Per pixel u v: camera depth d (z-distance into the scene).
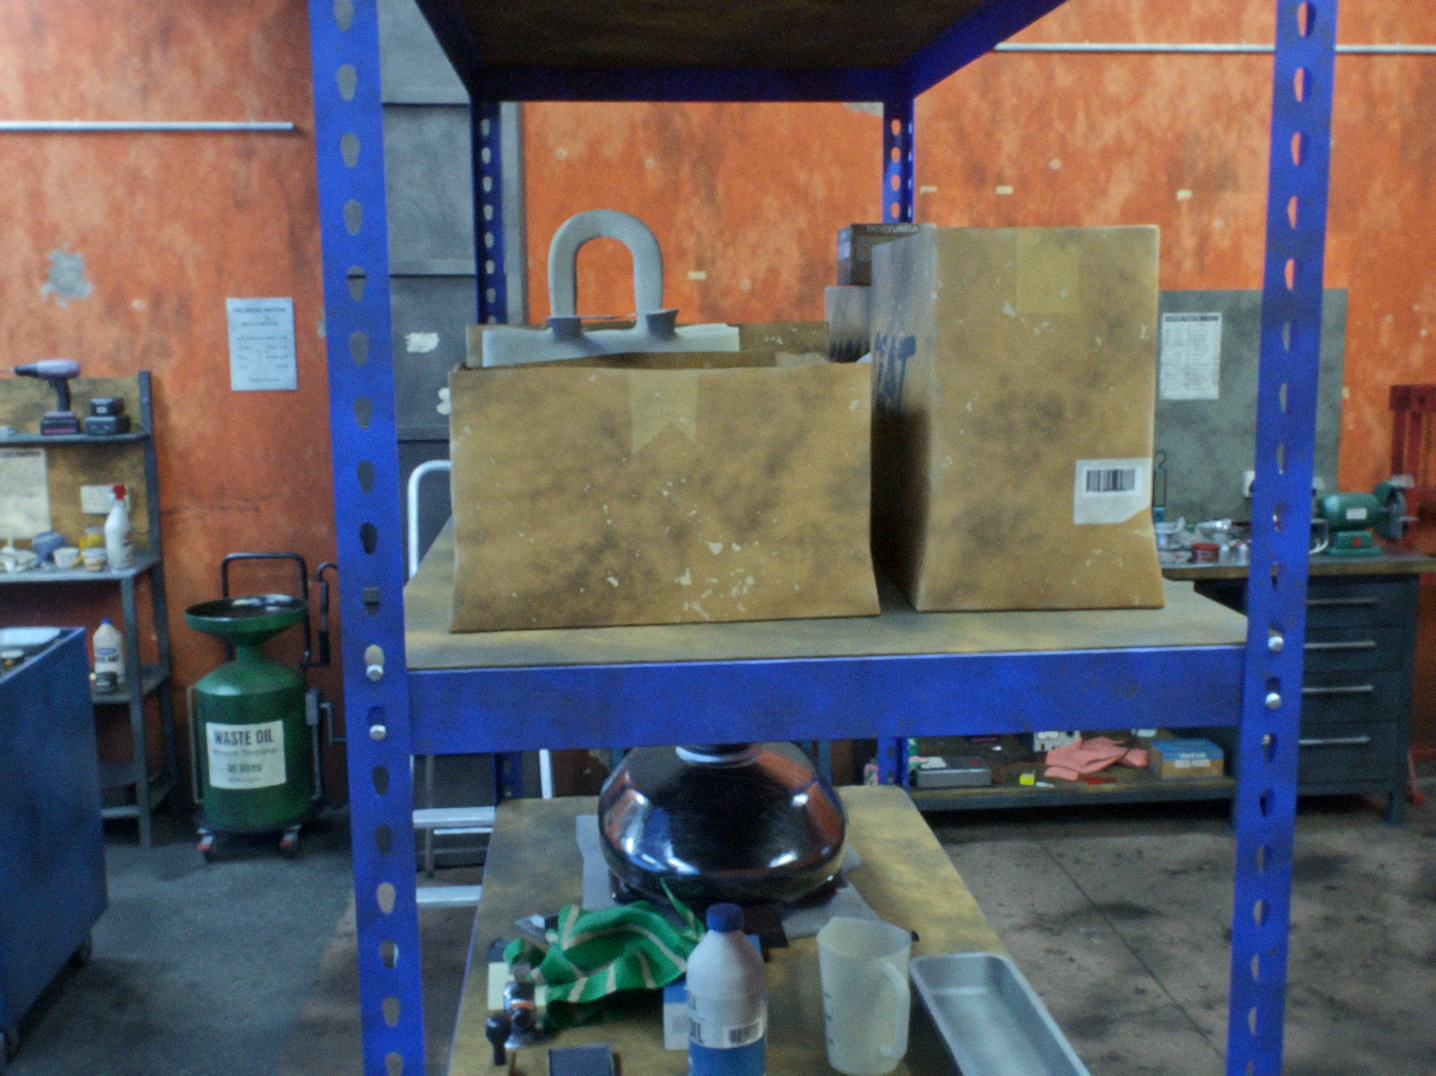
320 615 5.065
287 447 4.967
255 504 4.987
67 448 4.871
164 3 4.716
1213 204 5.121
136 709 4.694
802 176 4.980
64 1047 3.486
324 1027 3.571
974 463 1.038
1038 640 0.963
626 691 0.922
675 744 0.930
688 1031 1.355
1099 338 1.028
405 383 4.346
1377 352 5.257
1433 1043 3.442
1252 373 5.183
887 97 2.069
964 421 1.034
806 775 1.811
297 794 4.710
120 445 4.884
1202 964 3.862
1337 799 5.120
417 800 4.544
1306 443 0.935
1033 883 4.409
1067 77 5.008
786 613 1.029
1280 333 0.922
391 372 0.877
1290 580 0.948
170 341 4.880
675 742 0.930
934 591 1.047
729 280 5.012
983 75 4.982
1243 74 5.060
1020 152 5.033
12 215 4.774
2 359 4.841
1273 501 0.939
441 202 4.283
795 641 0.967
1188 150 5.084
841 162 4.985
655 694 0.924
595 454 0.996
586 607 1.009
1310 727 4.759
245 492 4.978
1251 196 5.128
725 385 1.004
